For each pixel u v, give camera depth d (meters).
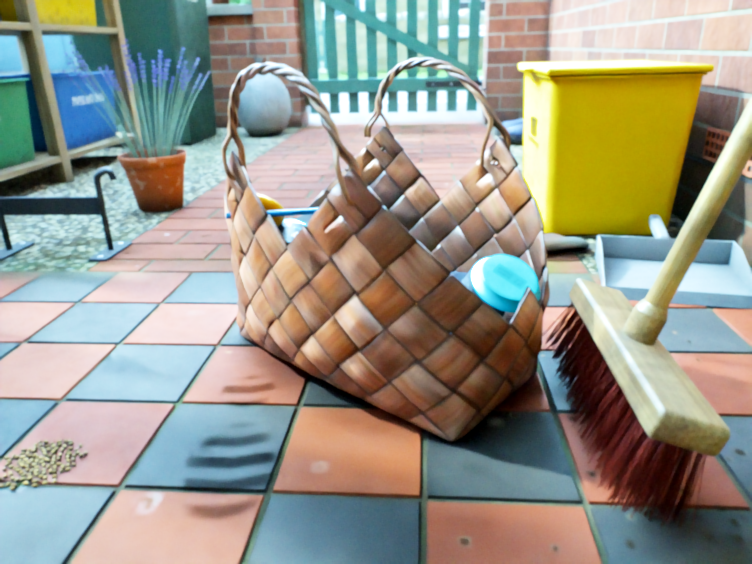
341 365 0.680
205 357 0.845
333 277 0.637
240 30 3.161
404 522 0.543
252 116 2.883
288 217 1.540
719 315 0.933
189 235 1.408
